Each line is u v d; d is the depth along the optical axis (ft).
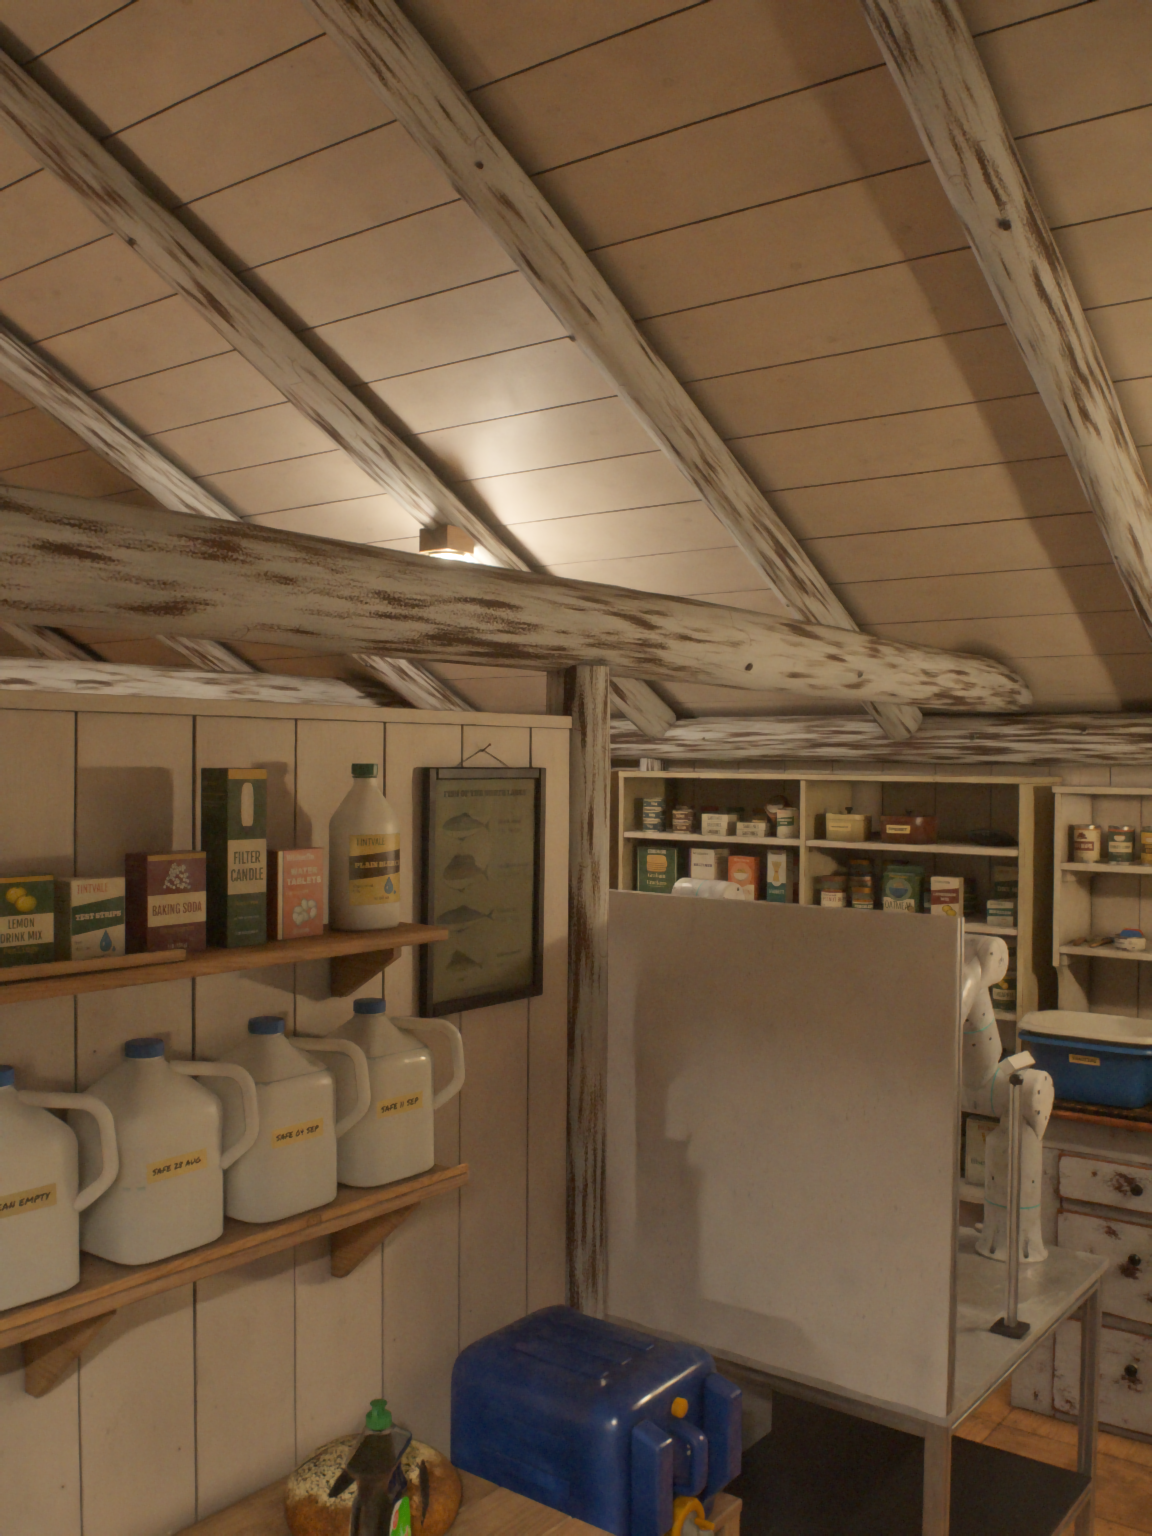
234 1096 5.639
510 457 12.883
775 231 9.339
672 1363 6.795
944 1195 7.478
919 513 11.821
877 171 8.618
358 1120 5.927
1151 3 7.057
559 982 8.027
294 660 19.142
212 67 9.407
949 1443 7.607
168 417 14.009
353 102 9.350
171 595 5.660
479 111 9.111
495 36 8.504
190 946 5.530
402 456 12.932
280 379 11.965
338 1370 6.641
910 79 7.436
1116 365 9.538
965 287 9.295
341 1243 6.540
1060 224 8.567
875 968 7.754
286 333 11.799
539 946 7.783
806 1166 8.013
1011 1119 8.612
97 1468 5.557
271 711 6.258
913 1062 7.605
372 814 6.276
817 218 9.121
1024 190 8.071
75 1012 5.490
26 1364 5.273
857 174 8.686
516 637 7.483
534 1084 7.850
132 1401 5.695
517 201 9.319
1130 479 10.064
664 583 14.210
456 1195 7.323
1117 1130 11.950
